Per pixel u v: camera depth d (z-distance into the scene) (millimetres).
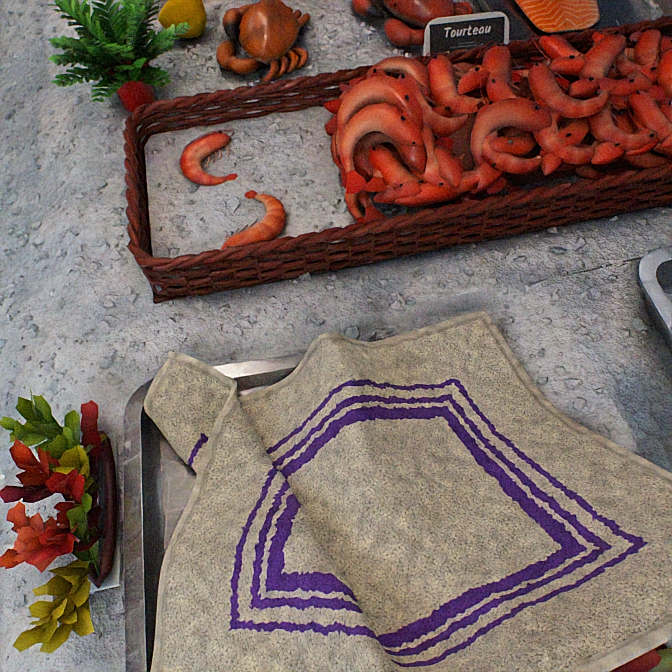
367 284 588
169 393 505
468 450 470
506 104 567
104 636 437
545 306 554
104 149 695
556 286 561
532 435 480
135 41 677
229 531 429
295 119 680
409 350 536
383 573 410
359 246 571
